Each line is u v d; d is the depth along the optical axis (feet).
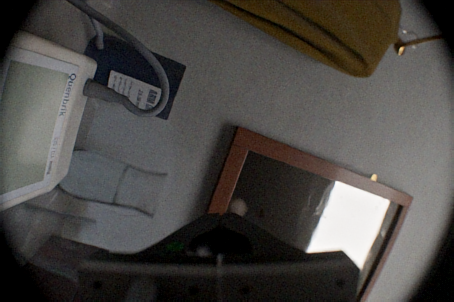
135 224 1.567
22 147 0.407
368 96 2.014
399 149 2.240
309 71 1.798
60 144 0.532
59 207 1.194
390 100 2.109
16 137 0.382
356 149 2.050
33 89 0.386
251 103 1.693
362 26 1.602
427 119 2.341
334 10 1.510
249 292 0.188
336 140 1.966
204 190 1.680
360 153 2.072
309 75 1.802
